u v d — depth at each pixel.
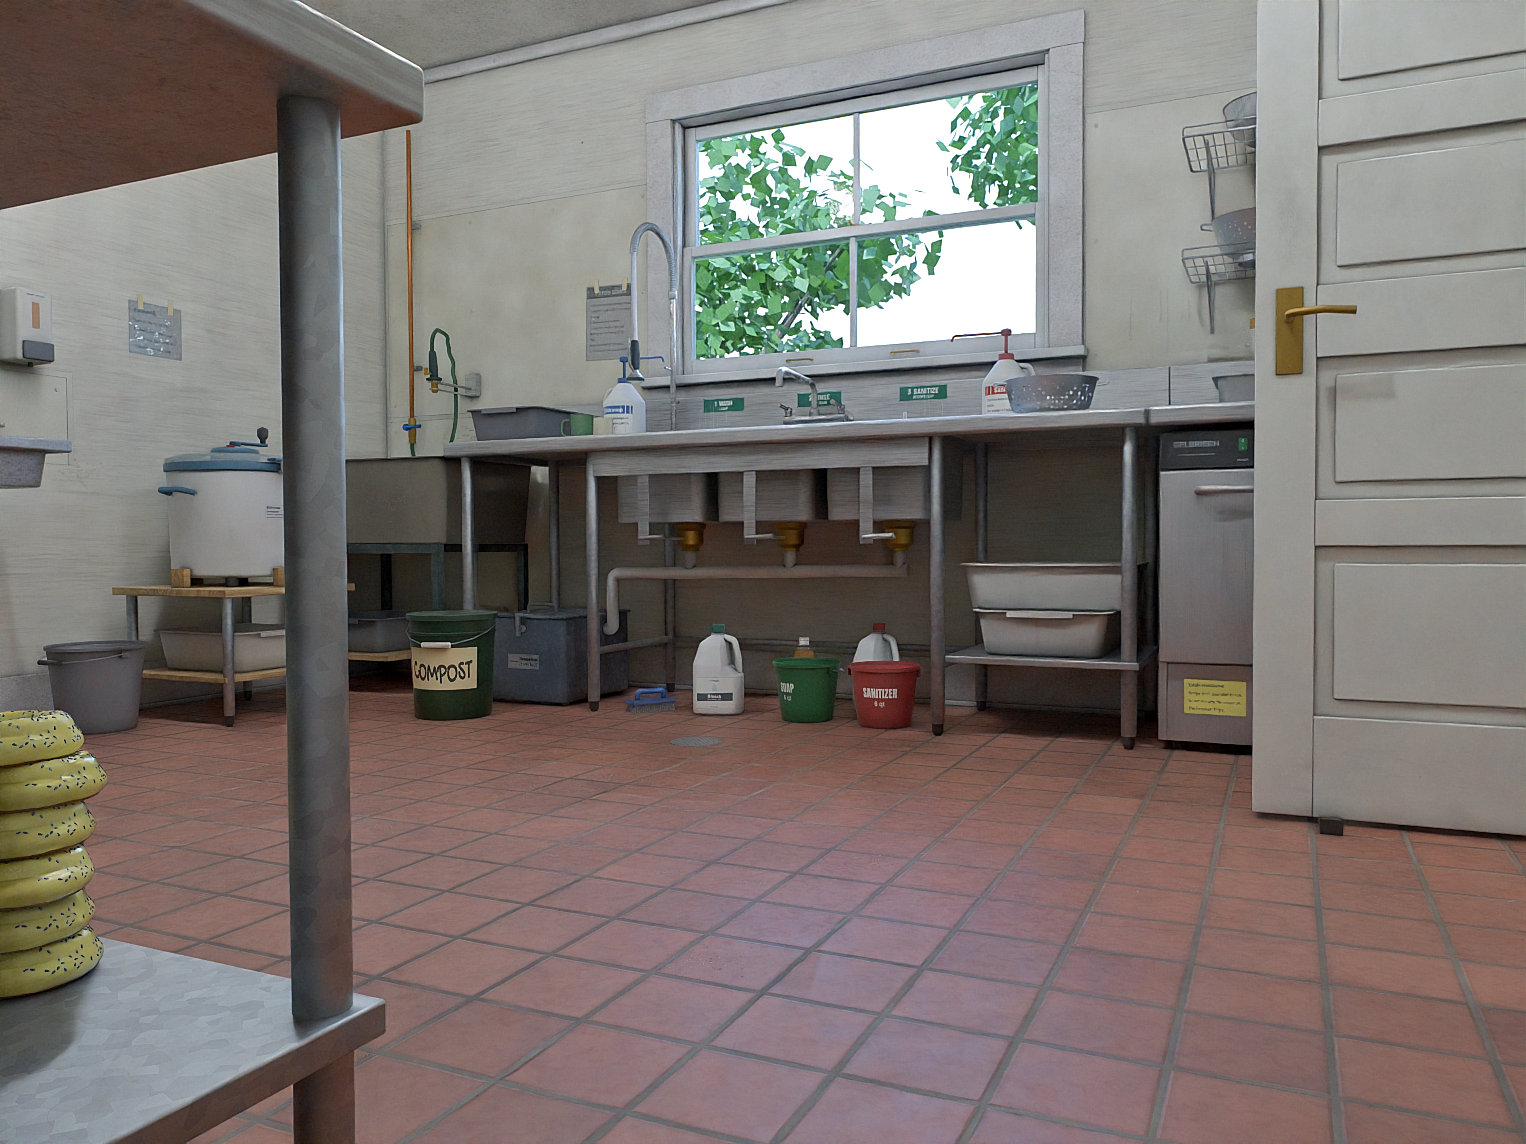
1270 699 2.246
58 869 0.799
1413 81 2.125
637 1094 1.144
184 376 3.968
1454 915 1.674
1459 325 2.094
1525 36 2.044
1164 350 3.516
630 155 4.313
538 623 3.854
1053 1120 1.089
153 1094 0.651
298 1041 0.720
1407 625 2.147
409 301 4.723
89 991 0.801
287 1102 1.131
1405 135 2.128
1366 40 2.150
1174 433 2.924
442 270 4.709
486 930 1.629
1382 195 2.146
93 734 3.313
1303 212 2.198
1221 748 3.013
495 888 1.826
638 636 4.354
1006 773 2.705
